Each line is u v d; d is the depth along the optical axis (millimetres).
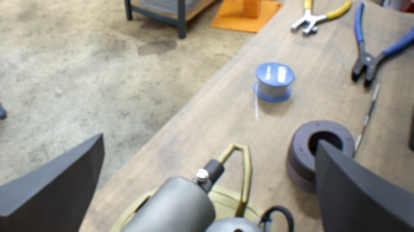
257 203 279
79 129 1582
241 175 305
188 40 2066
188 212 211
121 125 1565
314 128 297
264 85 374
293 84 392
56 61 2076
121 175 324
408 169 266
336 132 286
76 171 105
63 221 98
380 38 433
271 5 2252
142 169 326
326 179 93
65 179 99
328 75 394
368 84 357
